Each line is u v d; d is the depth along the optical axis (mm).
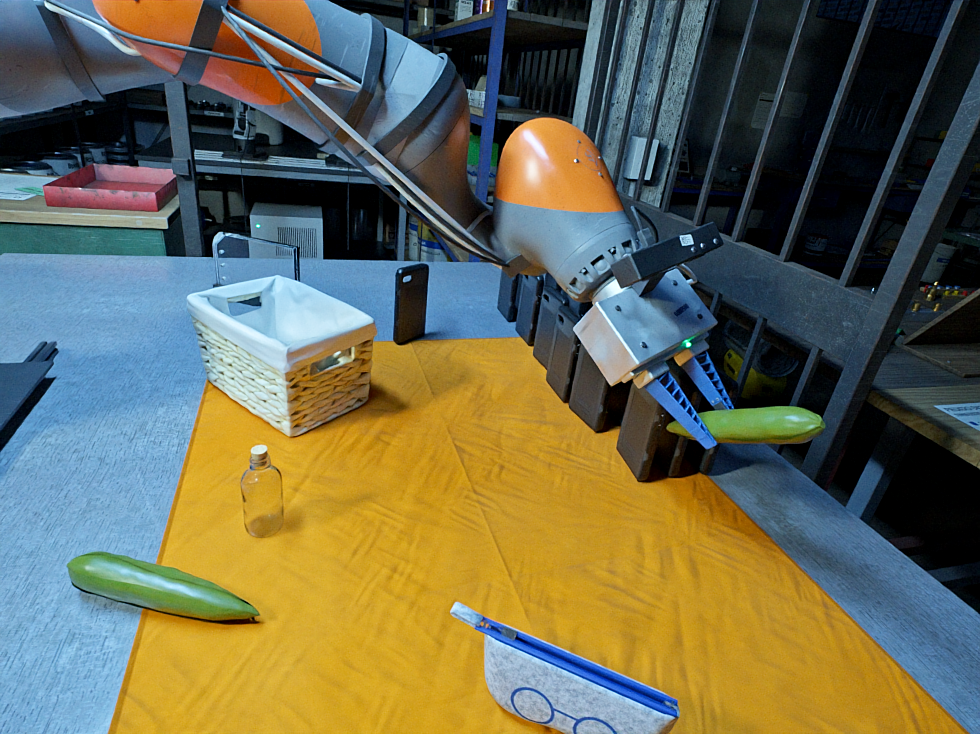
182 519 595
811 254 5216
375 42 501
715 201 5340
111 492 620
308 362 704
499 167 622
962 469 2457
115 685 436
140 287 1151
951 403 1212
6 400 708
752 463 816
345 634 495
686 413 544
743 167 5200
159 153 2539
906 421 1159
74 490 617
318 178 2695
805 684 503
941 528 2064
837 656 534
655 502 709
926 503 2195
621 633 528
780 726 466
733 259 1039
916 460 2480
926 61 5316
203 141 3041
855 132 5406
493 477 717
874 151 5443
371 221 4129
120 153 3601
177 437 720
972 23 5276
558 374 916
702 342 588
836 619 573
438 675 470
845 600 599
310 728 422
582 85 1764
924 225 711
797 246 5165
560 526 649
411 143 532
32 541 550
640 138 1626
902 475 2357
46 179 1615
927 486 2304
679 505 709
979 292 1316
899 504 2168
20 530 560
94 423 728
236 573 540
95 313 1018
